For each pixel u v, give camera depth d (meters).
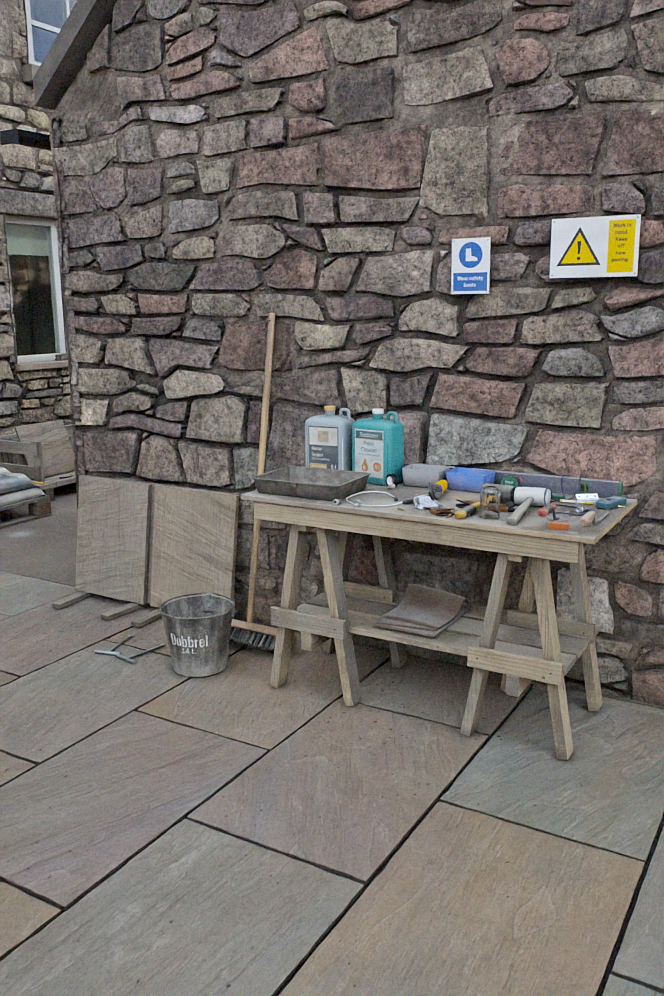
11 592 4.613
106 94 4.034
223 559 4.048
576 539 2.633
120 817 2.575
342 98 3.417
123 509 4.346
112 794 2.697
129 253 4.115
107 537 4.410
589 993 1.904
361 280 3.540
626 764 2.845
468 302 3.347
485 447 3.401
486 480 3.220
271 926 2.120
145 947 2.055
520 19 3.033
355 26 3.331
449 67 3.187
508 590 3.449
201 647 3.485
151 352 4.159
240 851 2.411
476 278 3.246
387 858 2.396
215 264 3.874
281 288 3.730
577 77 2.987
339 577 3.234
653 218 2.958
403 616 3.303
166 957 2.023
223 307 3.884
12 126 6.979
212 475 4.110
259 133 3.632
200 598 3.726
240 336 3.879
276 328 3.783
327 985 1.934
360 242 3.497
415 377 3.491
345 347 3.654
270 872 2.319
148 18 3.835
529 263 3.203
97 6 3.892
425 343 3.437
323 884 2.272
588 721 3.139
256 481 3.252
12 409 7.219
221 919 2.145
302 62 3.481
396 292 3.467
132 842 2.455
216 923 2.132
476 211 3.239
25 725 3.148
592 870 2.313
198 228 3.896
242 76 3.631
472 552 3.495
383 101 3.334
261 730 3.097
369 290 3.527
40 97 4.136
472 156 3.198
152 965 1.998
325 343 3.660
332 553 3.203
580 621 3.161
